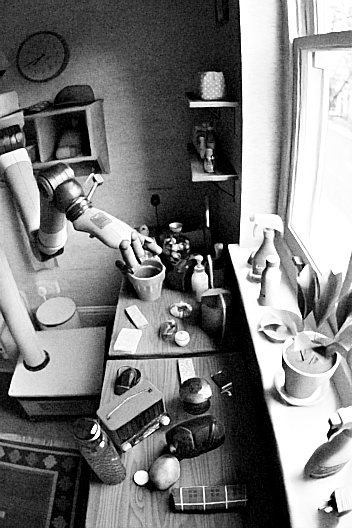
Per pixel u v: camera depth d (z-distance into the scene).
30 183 0.992
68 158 1.368
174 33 1.285
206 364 1.017
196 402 0.822
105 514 0.621
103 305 2.191
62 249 1.005
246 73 0.864
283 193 1.041
